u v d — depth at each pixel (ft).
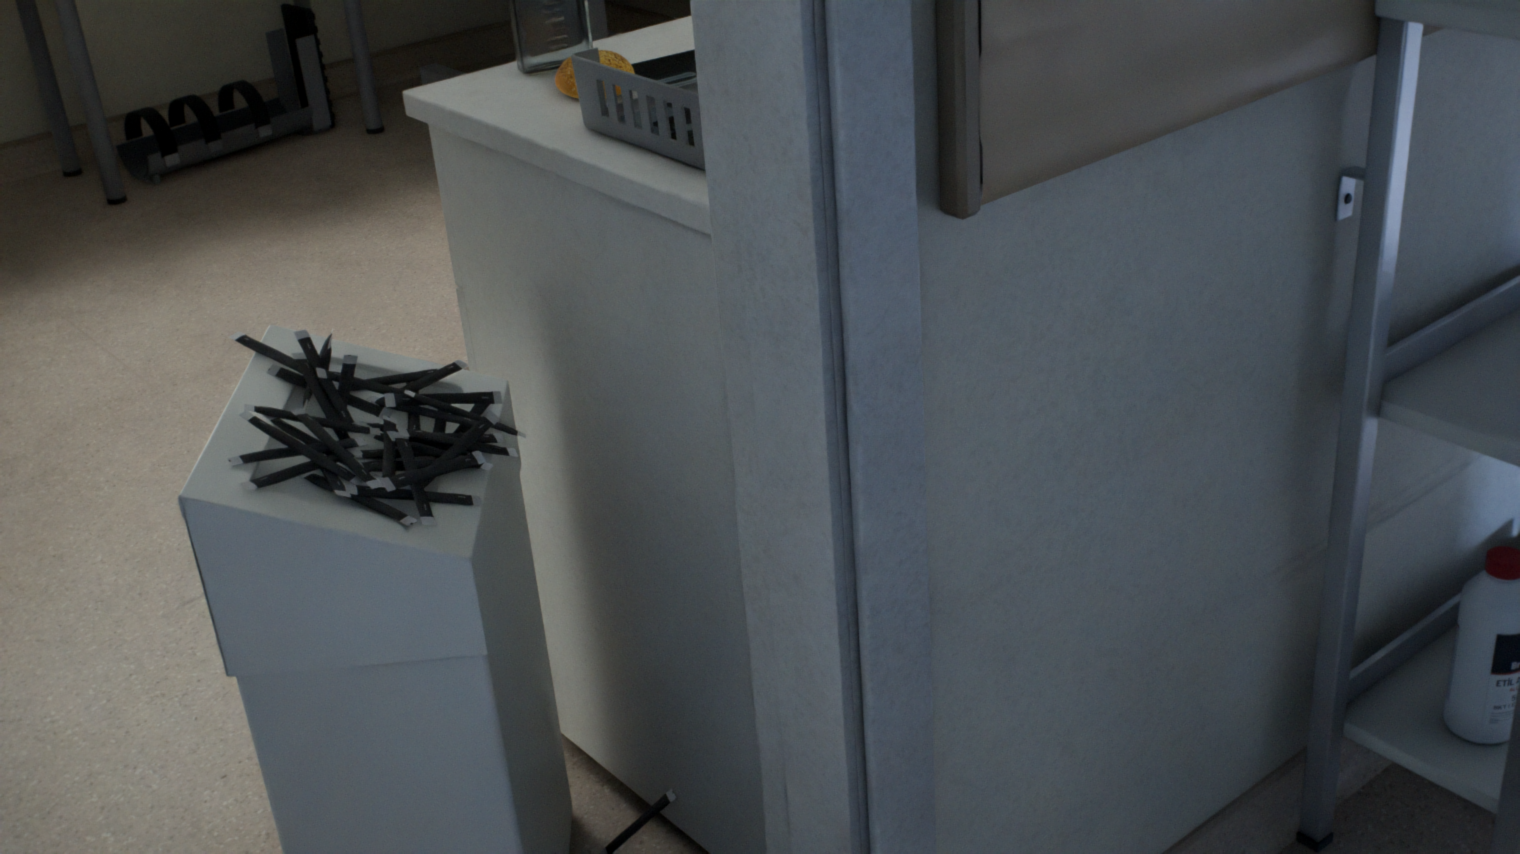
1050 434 4.145
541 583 5.893
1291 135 4.397
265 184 12.341
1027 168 3.648
